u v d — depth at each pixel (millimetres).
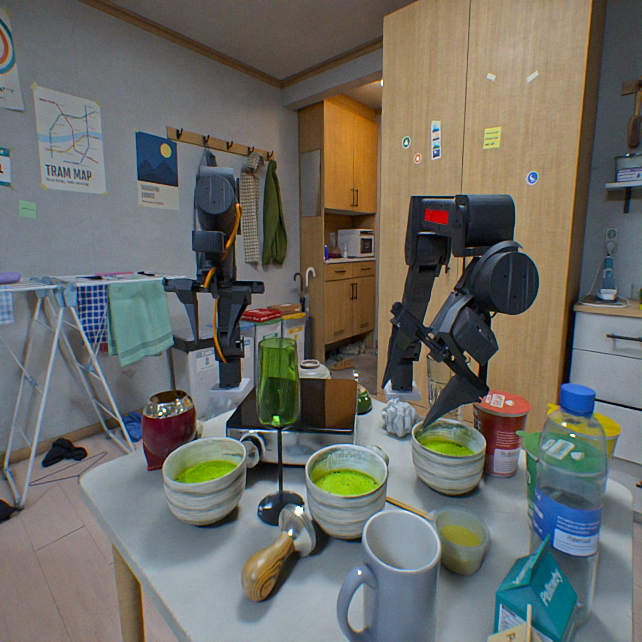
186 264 2841
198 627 388
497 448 624
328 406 714
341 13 2376
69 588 1351
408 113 1986
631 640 375
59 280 2217
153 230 2623
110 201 2393
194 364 2570
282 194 3543
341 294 3838
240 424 643
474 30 1722
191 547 490
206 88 2840
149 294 2165
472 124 1774
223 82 2948
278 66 3086
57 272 2205
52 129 2124
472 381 494
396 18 1973
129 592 663
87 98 2244
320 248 3598
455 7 1767
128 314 2034
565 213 1563
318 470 554
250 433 638
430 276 761
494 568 458
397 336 489
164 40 2565
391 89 2037
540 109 1582
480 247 459
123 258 2485
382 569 332
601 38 1778
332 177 3558
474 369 1898
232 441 590
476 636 379
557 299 1617
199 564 464
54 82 2113
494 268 419
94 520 1682
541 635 312
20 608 1277
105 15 2279
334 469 572
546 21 1534
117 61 2352
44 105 2087
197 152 2829
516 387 1771
